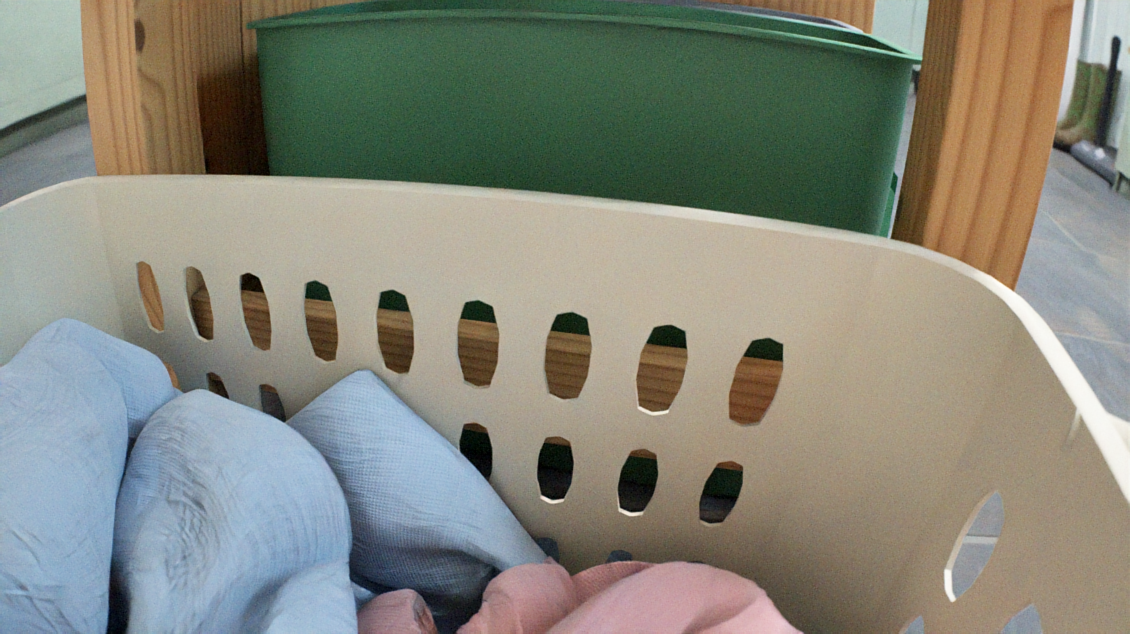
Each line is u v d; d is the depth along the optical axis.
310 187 0.296
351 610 0.238
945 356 0.257
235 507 0.222
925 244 0.306
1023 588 0.170
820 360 0.287
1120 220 1.335
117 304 0.347
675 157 0.386
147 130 0.354
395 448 0.313
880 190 0.372
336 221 0.300
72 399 0.224
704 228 0.274
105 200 0.320
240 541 0.215
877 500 0.290
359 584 0.347
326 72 0.400
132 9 0.310
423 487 0.308
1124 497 0.134
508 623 0.234
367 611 0.262
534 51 0.370
